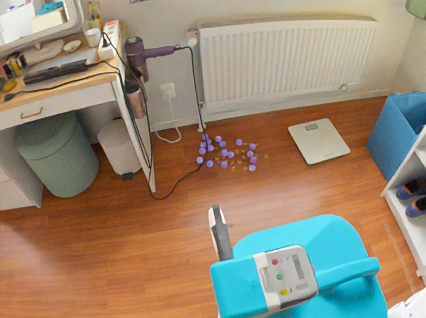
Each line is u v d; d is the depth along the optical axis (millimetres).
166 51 1136
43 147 1178
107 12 1170
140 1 1062
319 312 550
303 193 1494
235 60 1428
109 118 1659
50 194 1522
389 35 1567
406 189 1261
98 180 1582
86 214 1442
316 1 1334
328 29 1368
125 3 1161
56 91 911
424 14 1174
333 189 1499
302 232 741
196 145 1724
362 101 1948
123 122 1480
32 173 1439
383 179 1521
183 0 1219
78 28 1076
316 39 1408
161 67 1481
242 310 413
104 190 1538
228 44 1348
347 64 1583
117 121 1487
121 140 1410
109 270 1249
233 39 1334
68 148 1277
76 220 1418
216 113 1810
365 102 1941
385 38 1583
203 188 1535
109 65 954
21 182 1298
